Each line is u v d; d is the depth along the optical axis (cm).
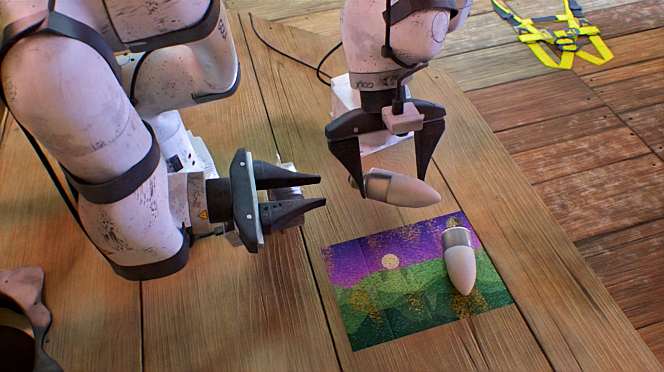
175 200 54.5
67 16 35.9
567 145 166.9
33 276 70.9
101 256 73.2
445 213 75.9
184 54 58.0
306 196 79.1
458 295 66.8
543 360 60.7
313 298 67.4
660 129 170.2
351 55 54.1
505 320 64.2
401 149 85.1
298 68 101.3
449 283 68.0
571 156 163.6
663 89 183.9
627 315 126.9
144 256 48.6
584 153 164.3
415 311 65.5
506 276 68.4
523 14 220.6
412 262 70.4
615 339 62.1
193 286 69.3
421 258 70.8
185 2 39.5
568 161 162.2
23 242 75.4
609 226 144.9
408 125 51.1
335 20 223.1
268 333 64.3
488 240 72.4
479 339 62.7
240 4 235.5
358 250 72.0
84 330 65.6
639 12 217.9
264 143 87.4
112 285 69.9
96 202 42.6
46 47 34.5
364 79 54.2
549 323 63.8
